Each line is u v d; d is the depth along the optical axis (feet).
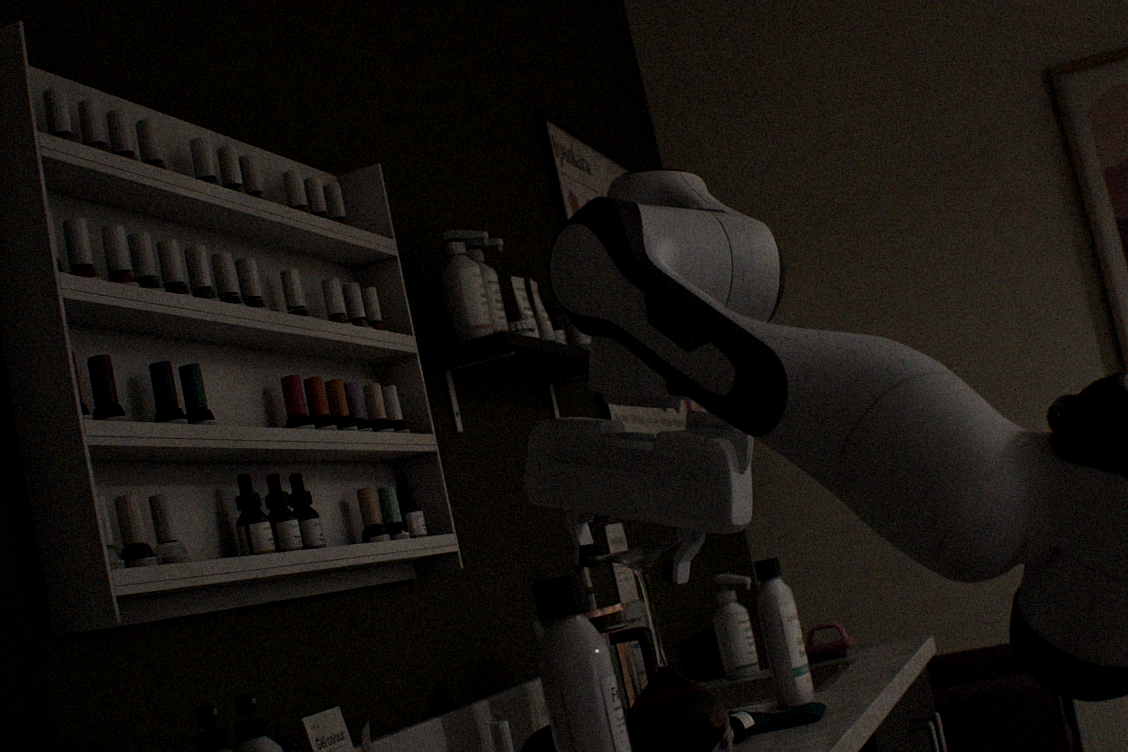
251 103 6.323
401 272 6.796
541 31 10.768
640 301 3.730
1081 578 3.154
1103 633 3.172
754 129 13.139
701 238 3.931
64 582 4.309
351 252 6.538
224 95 6.112
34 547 4.343
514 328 7.934
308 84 6.899
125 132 5.057
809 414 3.436
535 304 8.481
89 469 4.304
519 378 8.589
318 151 6.839
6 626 4.137
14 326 4.397
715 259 3.932
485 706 6.918
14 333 4.395
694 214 3.995
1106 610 3.147
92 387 4.647
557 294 3.952
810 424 3.438
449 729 6.505
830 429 3.403
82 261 4.661
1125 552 3.089
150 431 4.649
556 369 8.548
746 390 3.487
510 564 7.836
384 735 6.033
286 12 6.848
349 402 6.278
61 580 4.312
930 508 3.176
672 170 4.249
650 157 13.012
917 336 12.671
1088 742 12.108
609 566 9.340
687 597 10.823
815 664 8.527
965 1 12.667
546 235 9.735
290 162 6.483
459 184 8.461
